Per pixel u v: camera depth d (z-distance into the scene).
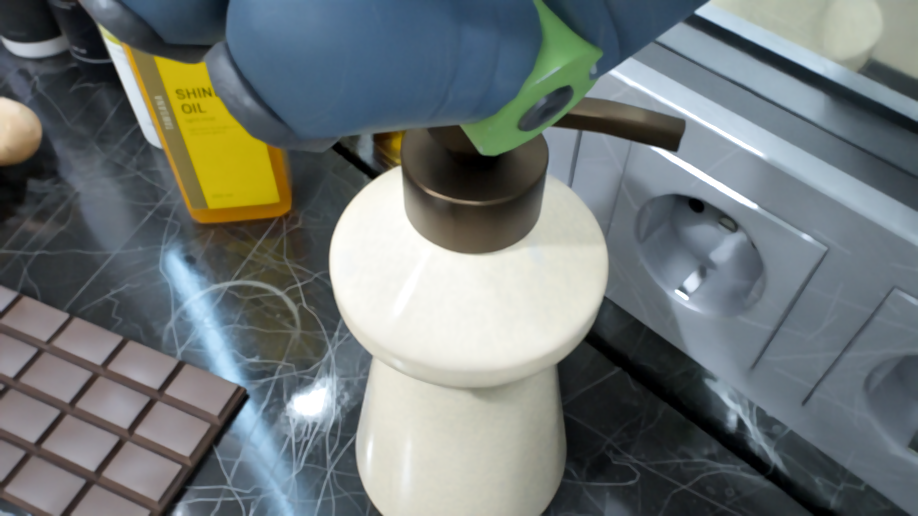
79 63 0.397
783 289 0.187
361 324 0.165
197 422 0.272
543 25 0.061
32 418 0.272
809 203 0.168
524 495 0.231
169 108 0.287
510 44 0.056
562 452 0.248
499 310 0.159
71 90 0.399
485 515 0.229
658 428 0.284
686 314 0.219
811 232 0.172
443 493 0.220
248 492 0.264
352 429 0.281
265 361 0.298
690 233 0.224
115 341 0.293
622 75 0.187
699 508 0.265
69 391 0.279
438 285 0.159
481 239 0.153
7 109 0.333
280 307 0.315
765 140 0.173
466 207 0.145
